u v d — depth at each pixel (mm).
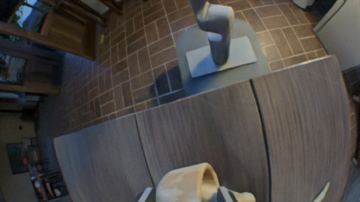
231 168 142
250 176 132
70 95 1642
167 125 174
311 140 105
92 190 243
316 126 103
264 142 131
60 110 1821
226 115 149
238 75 565
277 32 727
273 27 737
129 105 1143
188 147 163
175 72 1001
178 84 987
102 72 1326
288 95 122
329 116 94
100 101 1306
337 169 74
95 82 1367
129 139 197
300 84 116
